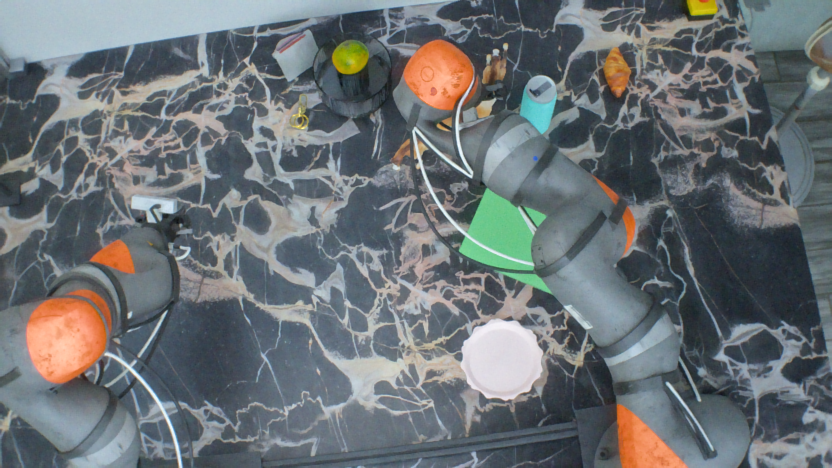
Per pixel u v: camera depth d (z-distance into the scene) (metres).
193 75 2.414
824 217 3.161
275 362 2.192
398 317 2.223
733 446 1.667
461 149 1.815
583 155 2.341
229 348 2.202
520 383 2.174
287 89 2.399
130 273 1.727
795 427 2.134
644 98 2.387
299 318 2.223
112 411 1.536
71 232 2.289
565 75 2.406
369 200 2.309
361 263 2.262
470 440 2.107
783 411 2.146
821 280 3.094
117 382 2.177
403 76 1.865
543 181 1.768
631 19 2.456
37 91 2.407
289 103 2.387
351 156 2.343
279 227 2.290
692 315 2.219
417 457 2.097
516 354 2.194
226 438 2.139
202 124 2.372
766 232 2.279
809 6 3.061
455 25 2.450
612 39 2.438
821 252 3.124
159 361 2.192
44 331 1.405
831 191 3.190
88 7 2.247
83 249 2.275
